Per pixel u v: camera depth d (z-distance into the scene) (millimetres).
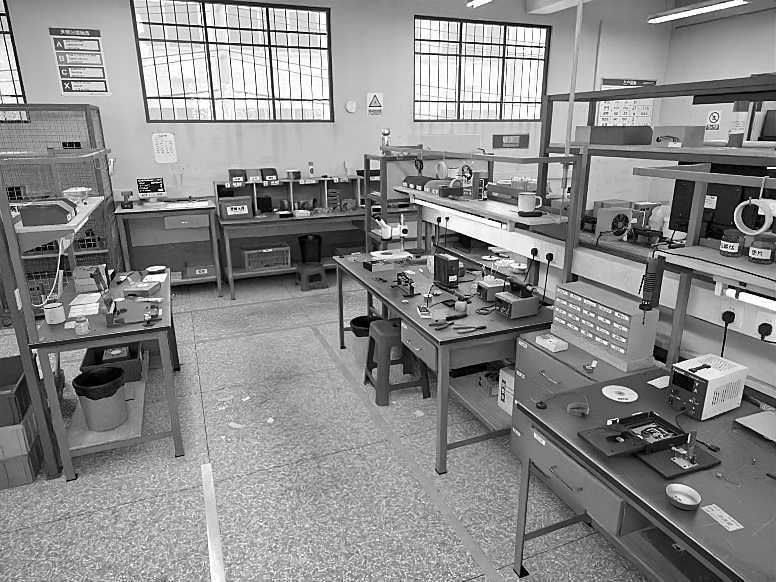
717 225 2122
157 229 5597
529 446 1855
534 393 2445
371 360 3562
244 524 2309
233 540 2219
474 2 5379
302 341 4285
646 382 1979
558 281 2917
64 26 4824
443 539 2217
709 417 1724
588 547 2169
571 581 2008
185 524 2311
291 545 2191
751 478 1437
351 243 6371
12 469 2532
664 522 1301
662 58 7570
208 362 3912
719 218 2110
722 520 1285
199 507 2414
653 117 7803
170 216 5016
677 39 7420
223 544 2198
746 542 1217
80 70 4958
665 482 1424
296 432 3004
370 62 5983
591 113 2915
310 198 6073
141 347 3502
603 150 2469
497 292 2894
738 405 1787
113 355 3406
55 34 4814
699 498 1323
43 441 2578
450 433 2983
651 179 8105
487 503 2427
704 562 1236
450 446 2610
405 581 2013
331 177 5852
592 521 2100
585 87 7196
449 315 2698
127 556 2140
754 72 6508
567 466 1651
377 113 6173
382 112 6193
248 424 3089
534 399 1862
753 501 1350
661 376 2026
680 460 1485
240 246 5977
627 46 7279
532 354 2423
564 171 2485
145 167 5393
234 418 3154
